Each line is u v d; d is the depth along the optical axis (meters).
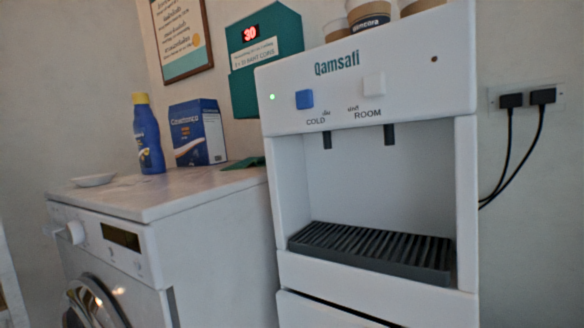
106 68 1.194
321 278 0.445
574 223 0.514
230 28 0.786
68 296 0.514
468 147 0.291
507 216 0.575
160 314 0.367
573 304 0.537
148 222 0.345
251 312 0.506
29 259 0.973
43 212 1.007
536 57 0.504
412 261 0.363
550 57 0.493
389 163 0.458
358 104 0.353
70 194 0.561
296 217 0.527
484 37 0.544
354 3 0.455
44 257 1.008
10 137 0.936
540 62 0.502
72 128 1.086
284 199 0.493
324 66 0.372
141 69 1.324
